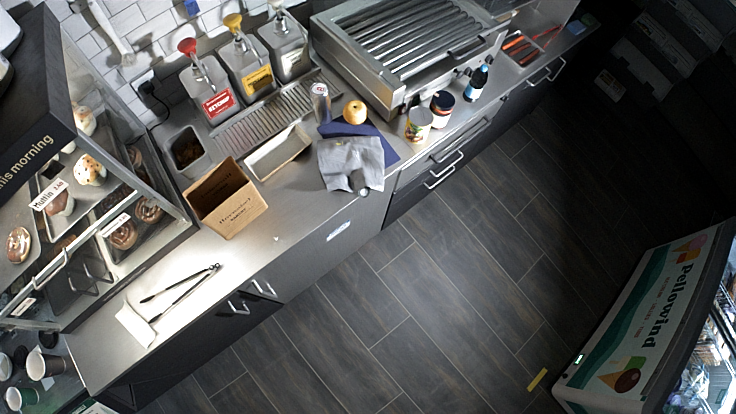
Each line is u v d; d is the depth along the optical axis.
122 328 0.762
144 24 0.730
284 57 0.962
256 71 0.929
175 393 1.480
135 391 0.999
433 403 1.574
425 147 1.035
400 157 1.016
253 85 0.968
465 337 1.717
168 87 0.963
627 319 1.466
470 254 1.894
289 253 0.983
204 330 1.003
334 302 1.749
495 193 2.050
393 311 1.751
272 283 1.123
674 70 1.934
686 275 1.262
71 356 0.705
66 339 0.721
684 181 2.244
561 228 1.991
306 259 1.180
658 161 2.288
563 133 2.280
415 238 1.910
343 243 1.389
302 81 1.083
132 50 0.762
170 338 0.783
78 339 0.728
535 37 1.286
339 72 1.094
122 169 0.529
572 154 2.216
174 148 0.952
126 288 0.806
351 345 1.670
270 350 1.627
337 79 1.115
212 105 0.910
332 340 1.673
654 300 1.372
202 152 0.961
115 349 0.737
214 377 1.542
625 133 2.357
